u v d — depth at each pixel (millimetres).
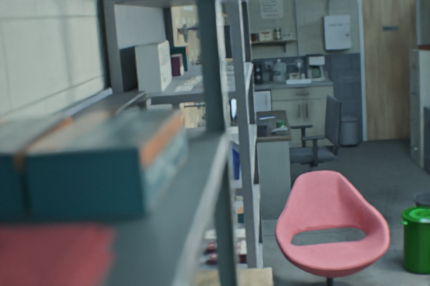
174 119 700
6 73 1180
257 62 7518
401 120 7692
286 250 3217
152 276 420
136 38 2357
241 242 2327
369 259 3134
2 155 562
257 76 7282
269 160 4975
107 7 1889
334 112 5263
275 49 7607
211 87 936
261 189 5040
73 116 1460
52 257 401
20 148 581
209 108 945
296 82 7185
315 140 5189
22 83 1263
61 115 773
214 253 2243
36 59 1351
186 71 2806
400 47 7466
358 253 3271
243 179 1988
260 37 7459
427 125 5922
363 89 7625
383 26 7420
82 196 557
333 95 7659
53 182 557
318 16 7457
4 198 572
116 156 543
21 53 1262
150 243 485
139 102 1771
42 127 687
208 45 921
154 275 422
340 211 3594
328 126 5509
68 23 1593
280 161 4969
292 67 7643
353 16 7416
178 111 734
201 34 918
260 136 4945
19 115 1240
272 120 5691
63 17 1552
